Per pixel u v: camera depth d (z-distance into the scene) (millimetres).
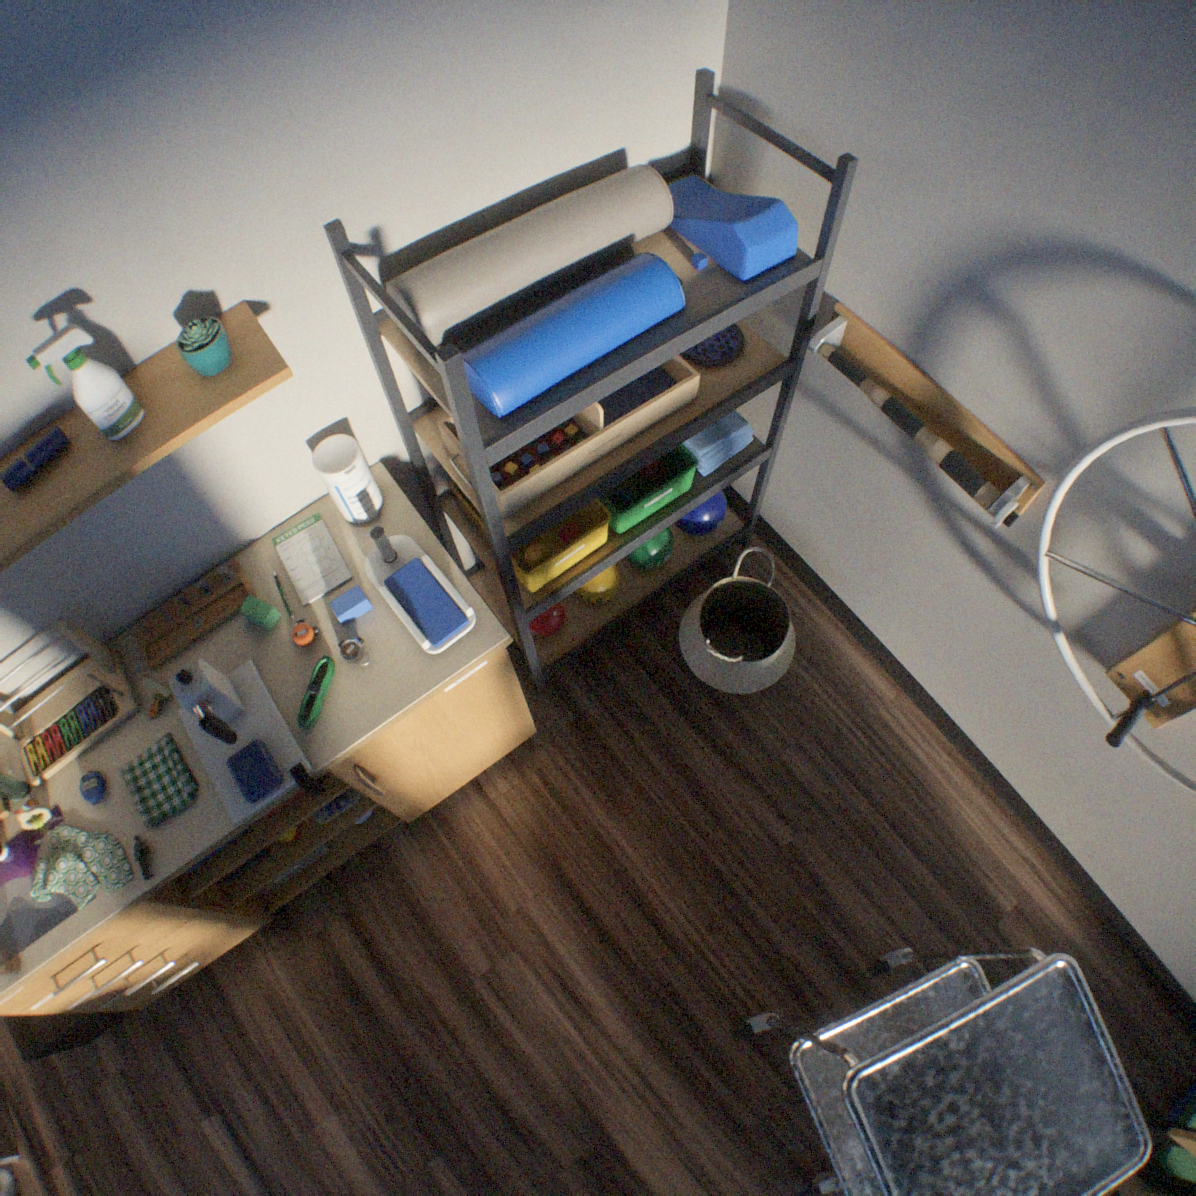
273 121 1005
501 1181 1783
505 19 1106
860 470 1978
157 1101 1824
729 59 1445
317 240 1229
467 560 2411
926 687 2302
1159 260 977
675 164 1644
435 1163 1799
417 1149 1815
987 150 1116
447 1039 1958
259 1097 1856
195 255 1090
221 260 1130
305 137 1062
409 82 1099
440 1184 1773
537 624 2276
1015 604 1742
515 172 1391
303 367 1426
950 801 2254
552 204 1395
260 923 1963
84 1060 1857
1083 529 1431
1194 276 941
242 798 1418
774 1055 1940
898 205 1353
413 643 1584
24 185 813
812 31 1234
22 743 1443
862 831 2220
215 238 1093
